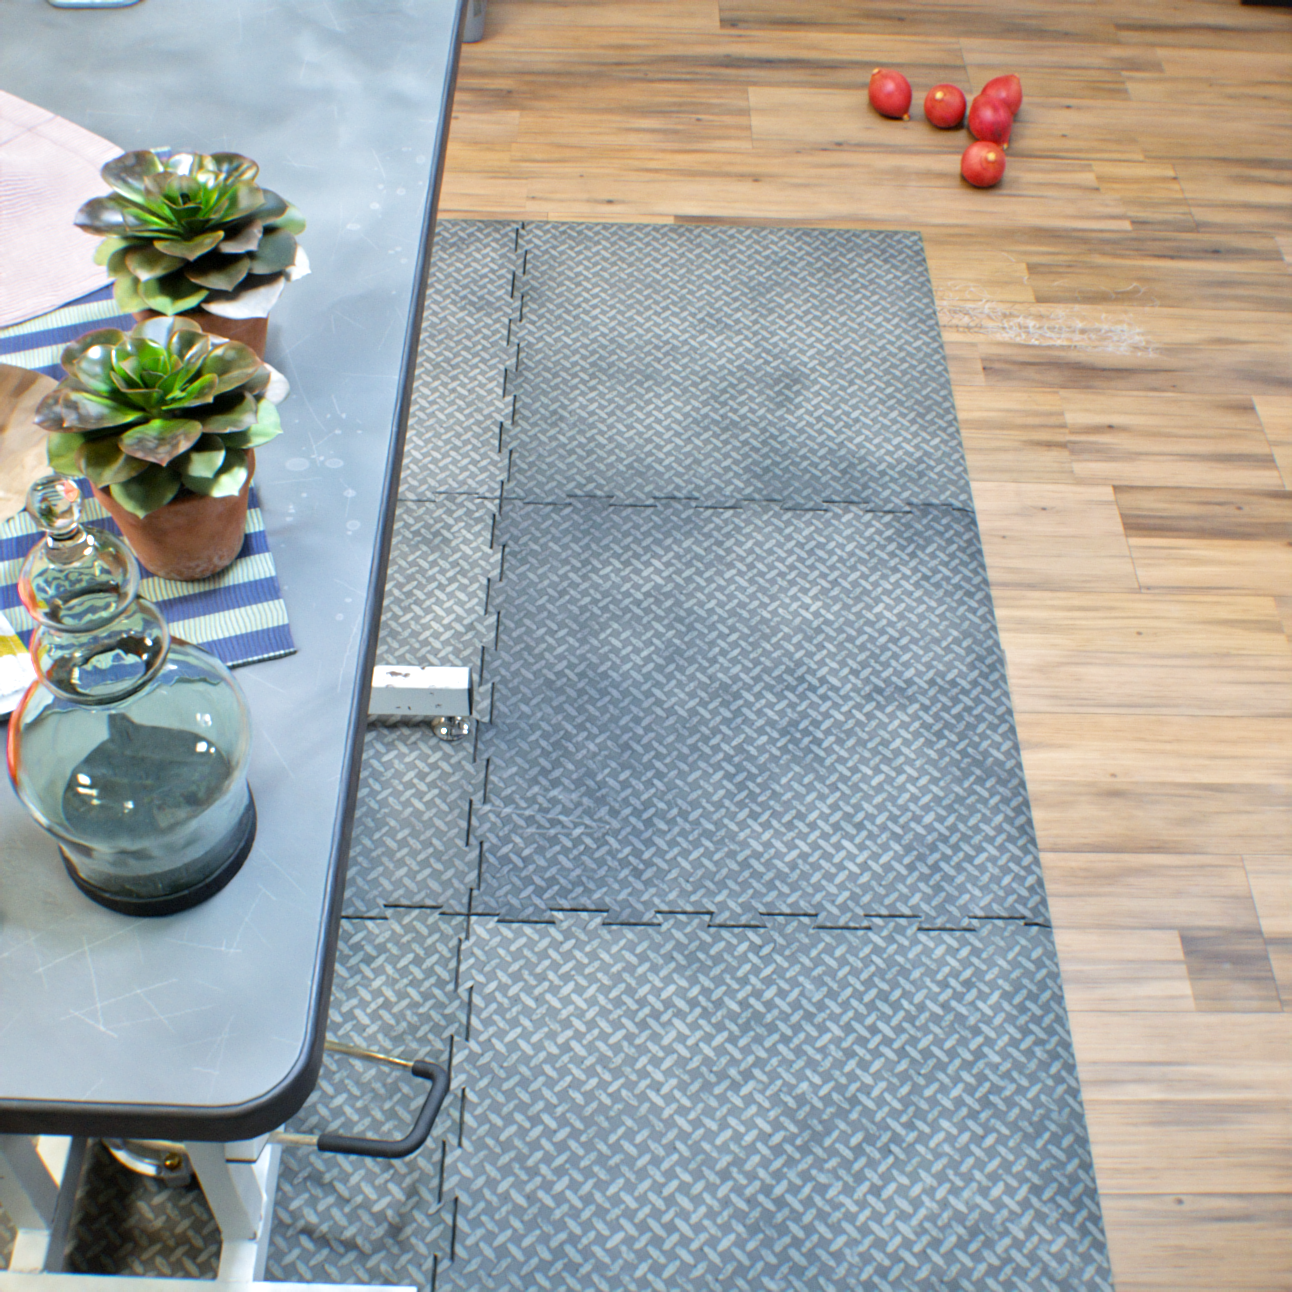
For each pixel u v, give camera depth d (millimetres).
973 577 2032
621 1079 1587
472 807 1793
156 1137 647
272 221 847
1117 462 2190
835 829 1783
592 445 2175
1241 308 2418
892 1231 1491
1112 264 2481
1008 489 2151
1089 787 1837
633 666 1928
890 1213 1502
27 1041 650
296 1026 657
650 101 2752
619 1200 1507
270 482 861
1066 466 2182
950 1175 1527
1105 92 2811
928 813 1798
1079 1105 1580
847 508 2107
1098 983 1674
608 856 1755
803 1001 1646
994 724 1881
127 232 827
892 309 2378
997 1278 1463
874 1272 1466
